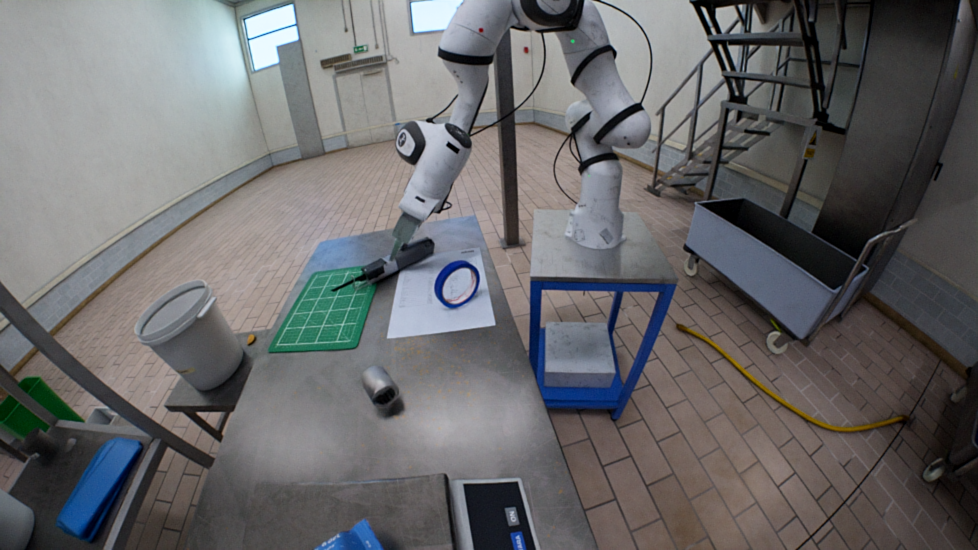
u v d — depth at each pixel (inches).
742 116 68.57
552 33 227.27
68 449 15.31
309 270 30.09
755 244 47.73
